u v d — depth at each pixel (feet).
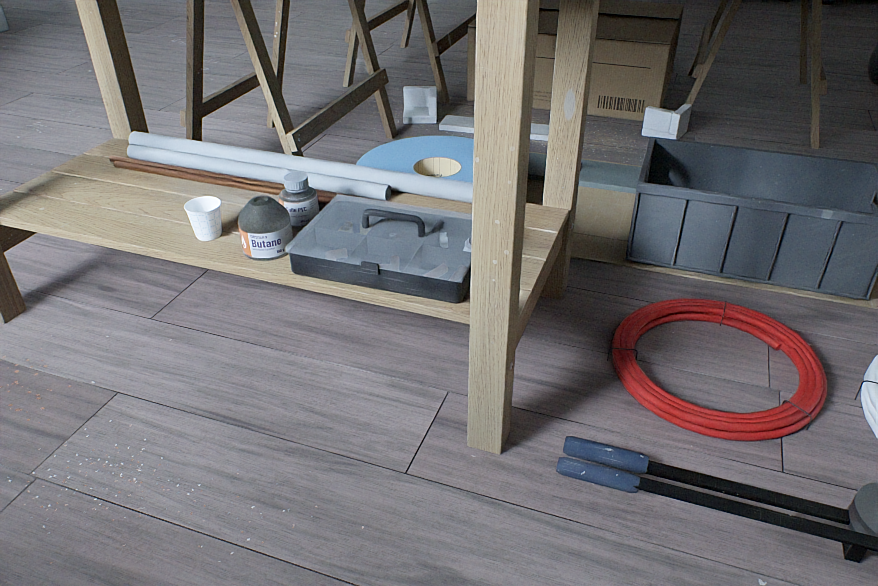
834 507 3.422
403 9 9.650
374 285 3.752
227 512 3.462
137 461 3.735
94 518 3.436
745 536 3.337
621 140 7.286
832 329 4.649
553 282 4.874
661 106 7.914
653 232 5.098
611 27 7.684
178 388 4.203
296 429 3.922
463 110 8.023
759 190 5.529
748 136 7.360
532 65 2.725
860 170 5.211
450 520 3.418
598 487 3.580
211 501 3.517
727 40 10.363
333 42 10.360
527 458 3.741
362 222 3.942
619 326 4.522
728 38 10.451
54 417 4.007
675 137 7.200
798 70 9.180
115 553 3.274
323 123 6.080
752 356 4.425
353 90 6.538
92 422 3.973
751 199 4.713
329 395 4.147
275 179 4.808
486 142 2.818
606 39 7.416
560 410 4.037
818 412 4.015
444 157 6.100
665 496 3.353
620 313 4.805
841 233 4.667
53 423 3.968
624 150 7.075
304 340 4.576
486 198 2.954
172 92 8.571
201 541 3.326
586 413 4.016
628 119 7.761
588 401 4.097
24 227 4.432
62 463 3.725
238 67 9.383
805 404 3.930
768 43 10.224
